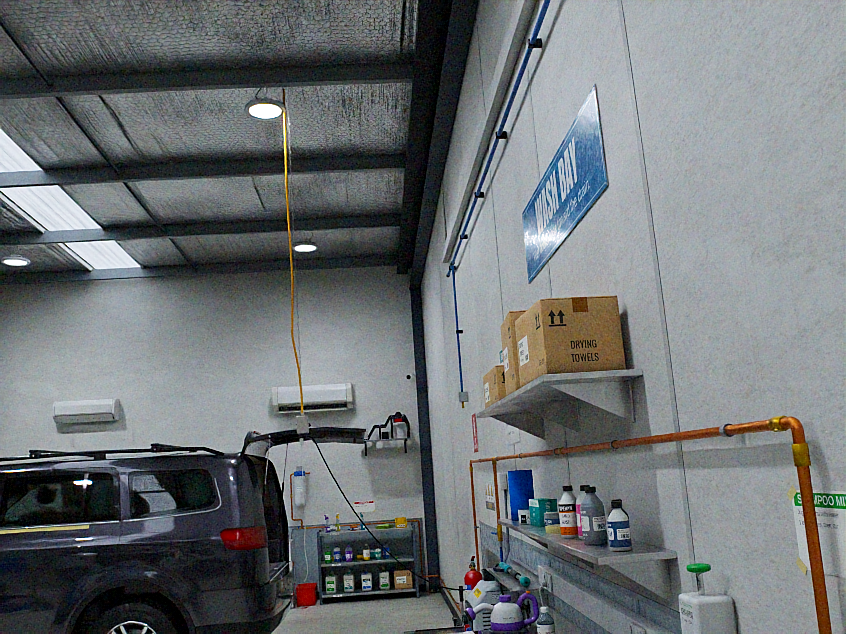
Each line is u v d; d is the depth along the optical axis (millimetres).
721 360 1699
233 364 10932
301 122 7028
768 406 1501
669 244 1961
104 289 11033
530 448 3870
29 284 10978
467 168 5217
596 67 2477
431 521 10515
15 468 6169
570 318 2292
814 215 1309
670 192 1936
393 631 7956
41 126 6696
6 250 9782
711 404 1761
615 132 2330
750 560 1599
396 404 10962
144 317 10988
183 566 5899
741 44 1525
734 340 1632
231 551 5964
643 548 2111
